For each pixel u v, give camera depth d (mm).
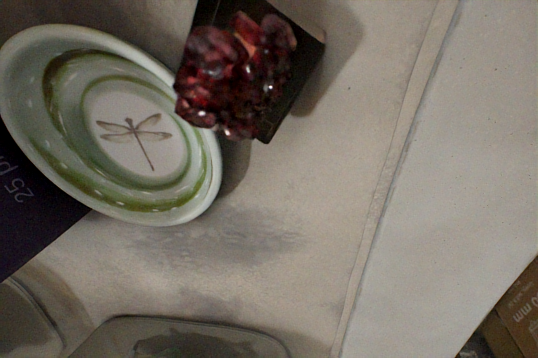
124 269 229
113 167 160
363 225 170
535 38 106
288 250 192
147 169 158
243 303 235
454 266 170
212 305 243
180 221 157
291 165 153
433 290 184
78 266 234
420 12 109
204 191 148
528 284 1145
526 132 123
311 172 154
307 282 208
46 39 112
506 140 125
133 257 219
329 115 135
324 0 111
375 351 233
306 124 139
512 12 102
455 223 152
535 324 1107
